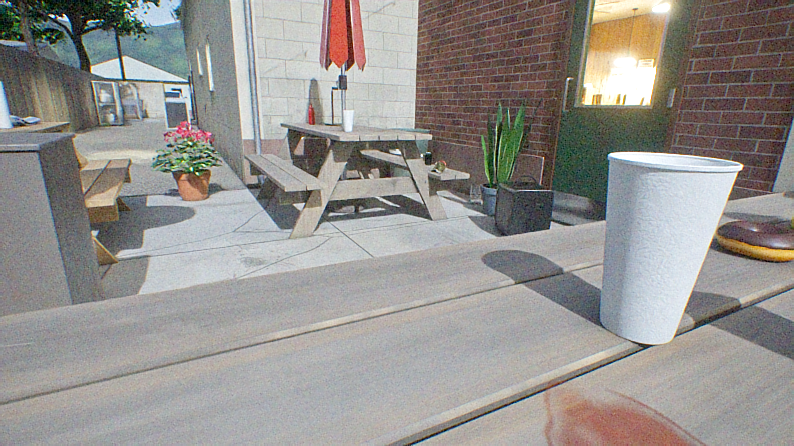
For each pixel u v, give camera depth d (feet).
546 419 0.871
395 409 0.888
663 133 8.765
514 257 1.823
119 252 8.444
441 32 15.433
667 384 0.995
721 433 0.846
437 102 16.207
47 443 0.776
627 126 9.451
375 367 1.029
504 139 11.412
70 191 4.602
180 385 0.944
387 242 9.527
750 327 1.274
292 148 13.541
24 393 0.916
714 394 0.964
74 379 0.959
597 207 10.386
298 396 0.919
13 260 3.847
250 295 1.394
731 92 7.614
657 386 0.986
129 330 1.163
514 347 1.132
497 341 1.159
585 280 1.596
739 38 7.414
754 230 2.004
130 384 0.943
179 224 10.470
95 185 8.122
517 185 9.898
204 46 25.455
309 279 1.535
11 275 3.869
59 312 1.250
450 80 15.280
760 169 7.363
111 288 6.830
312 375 0.992
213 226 10.381
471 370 1.027
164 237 9.445
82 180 8.580
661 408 0.913
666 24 8.455
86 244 4.990
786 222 2.563
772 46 7.021
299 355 1.069
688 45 8.119
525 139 11.566
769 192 7.245
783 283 1.629
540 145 11.810
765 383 1.009
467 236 10.141
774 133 7.132
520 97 12.281
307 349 1.096
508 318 1.288
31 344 1.084
